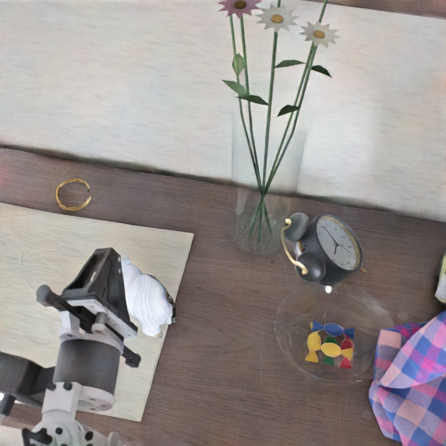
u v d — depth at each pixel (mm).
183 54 952
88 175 1085
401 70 903
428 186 1034
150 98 1019
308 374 856
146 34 941
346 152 1019
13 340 870
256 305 925
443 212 1065
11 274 942
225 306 922
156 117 1043
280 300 933
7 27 978
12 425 811
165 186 1074
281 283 953
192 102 1009
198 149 1072
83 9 932
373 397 830
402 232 1027
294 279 958
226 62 948
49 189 1060
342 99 954
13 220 1008
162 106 1025
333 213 1049
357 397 837
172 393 831
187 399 827
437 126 954
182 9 903
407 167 1016
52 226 1003
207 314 912
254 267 970
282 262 978
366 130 983
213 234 1010
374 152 1009
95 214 1028
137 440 789
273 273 964
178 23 919
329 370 862
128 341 876
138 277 860
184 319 905
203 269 964
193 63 960
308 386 845
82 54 986
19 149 1151
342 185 1067
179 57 957
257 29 902
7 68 1032
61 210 1031
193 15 906
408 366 825
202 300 928
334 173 1053
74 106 1059
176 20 916
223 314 913
